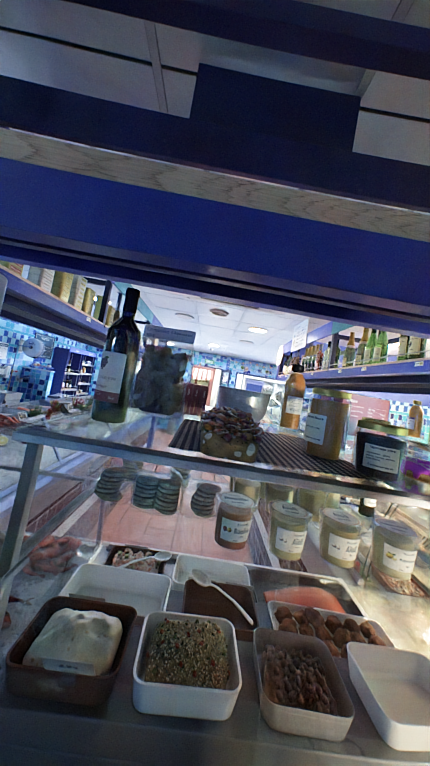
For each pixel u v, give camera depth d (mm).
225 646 582
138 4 453
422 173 807
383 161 804
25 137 414
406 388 1983
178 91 901
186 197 416
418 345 1449
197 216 415
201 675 518
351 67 764
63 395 6064
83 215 408
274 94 812
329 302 595
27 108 769
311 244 420
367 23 448
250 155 789
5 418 2154
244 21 449
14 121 766
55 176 410
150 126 781
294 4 445
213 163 783
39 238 422
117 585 816
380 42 448
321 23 445
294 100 813
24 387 5576
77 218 408
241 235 416
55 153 414
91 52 842
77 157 415
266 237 418
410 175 805
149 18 467
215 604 818
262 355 6882
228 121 801
